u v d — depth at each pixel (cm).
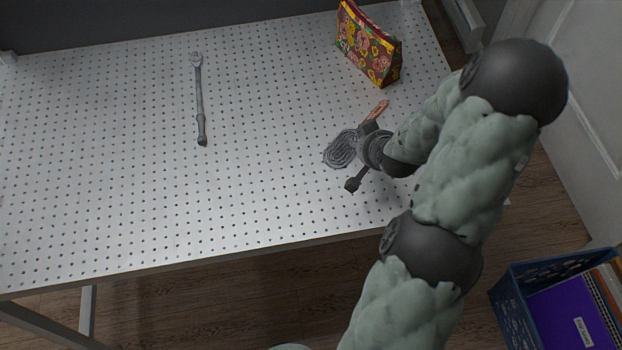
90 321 151.6
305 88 122.3
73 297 178.0
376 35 113.5
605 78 159.6
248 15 133.5
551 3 181.4
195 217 104.2
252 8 131.7
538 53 43.2
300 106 119.5
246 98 121.3
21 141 116.9
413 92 120.1
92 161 113.0
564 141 187.3
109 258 100.0
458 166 45.2
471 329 166.2
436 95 59.7
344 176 108.1
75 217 105.4
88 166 112.3
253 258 183.0
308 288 176.1
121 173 110.9
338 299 173.5
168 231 102.7
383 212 103.0
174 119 119.2
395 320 45.6
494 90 43.9
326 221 102.4
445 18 247.8
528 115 43.9
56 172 111.8
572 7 171.4
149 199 107.0
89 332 149.6
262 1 130.3
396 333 45.6
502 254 180.0
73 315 174.4
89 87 125.3
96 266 99.2
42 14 122.4
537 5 189.7
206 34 134.1
